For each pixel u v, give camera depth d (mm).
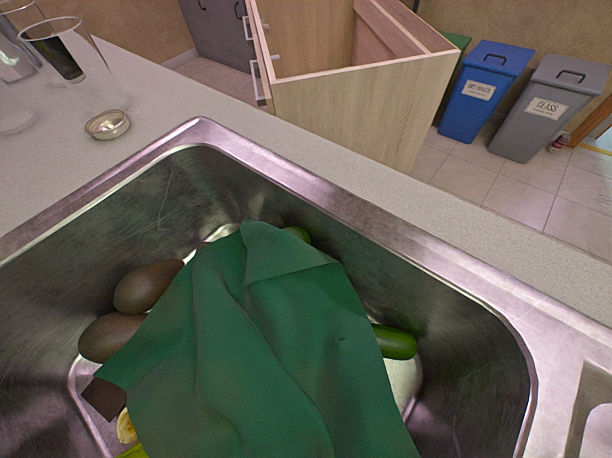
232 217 451
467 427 198
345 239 265
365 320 289
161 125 358
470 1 1349
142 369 328
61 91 433
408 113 690
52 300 296
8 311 268
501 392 188
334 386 261
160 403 275
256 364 269
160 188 335
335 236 274
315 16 1078
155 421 261
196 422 268
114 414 309
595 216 1246
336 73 559
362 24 1051
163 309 340
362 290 325
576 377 166
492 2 1301
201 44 2375
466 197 1361
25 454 240
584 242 1175
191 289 371
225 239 409
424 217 244
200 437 255
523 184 1384
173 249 401
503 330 192
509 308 192
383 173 280
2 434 240
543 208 1291
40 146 349
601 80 1101
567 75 1139
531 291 196
